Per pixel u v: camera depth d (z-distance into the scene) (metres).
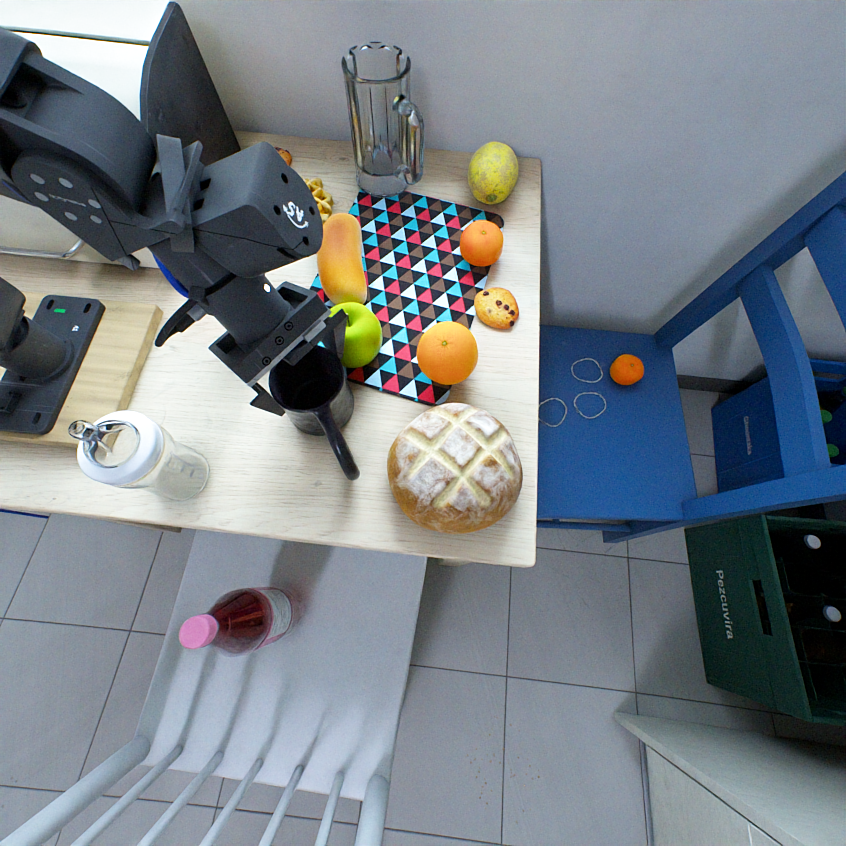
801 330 1.053
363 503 0.490
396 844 0.959
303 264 0.609
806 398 0.582
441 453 0.431
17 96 0.223
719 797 0.692
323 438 0.517
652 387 0.863
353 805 0.981
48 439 0.493
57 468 0.500
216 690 0.667
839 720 0.807
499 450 0.436
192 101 0.555
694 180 0.717
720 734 0.979
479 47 0.575
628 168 0.710
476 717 1.044
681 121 0.635
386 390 0.538
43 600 1.127
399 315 0.577
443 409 0.463
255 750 0.641
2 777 0.998
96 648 1.089
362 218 0.638
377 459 0.509
